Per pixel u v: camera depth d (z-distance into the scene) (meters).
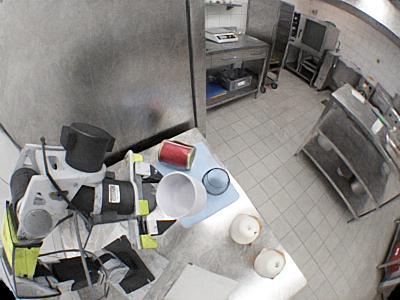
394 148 0.543
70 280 0.108
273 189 1.385
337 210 1.129
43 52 0.191
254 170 1.528
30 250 0.051
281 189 1.377
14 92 0.175
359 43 1.405
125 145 0.591
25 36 0.115
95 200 0.152
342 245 0.861
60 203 0.098
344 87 1.024
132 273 0.291
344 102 0.857
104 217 0.159
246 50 1.477
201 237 0.417
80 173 0.125
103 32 0.271
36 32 0.137
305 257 0.909
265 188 1.398
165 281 0.321
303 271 0.821
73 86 0.318
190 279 0.325
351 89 1.024
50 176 0.083
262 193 1.369
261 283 0.304
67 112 0.353
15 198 0.054
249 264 0.352
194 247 0.397
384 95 1.164
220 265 0.358
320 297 0.551
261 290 0.287
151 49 0.382
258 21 1.653
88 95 0.367
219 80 2.127
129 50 0.350
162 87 0.500
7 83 0.138
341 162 1.177
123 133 0.544
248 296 0.279
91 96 0.376
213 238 0.414
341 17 1.425
